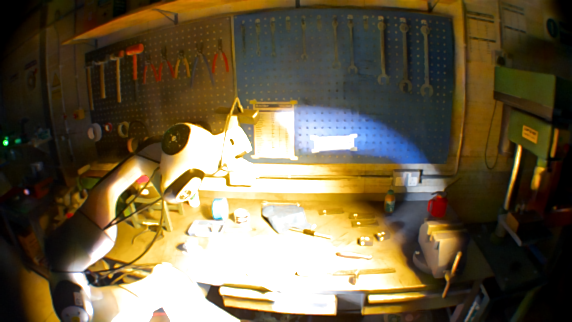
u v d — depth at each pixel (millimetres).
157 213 1505
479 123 1337
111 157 1693
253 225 1390
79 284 417
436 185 1498
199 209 1554
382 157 1461
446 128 1356
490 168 1353
